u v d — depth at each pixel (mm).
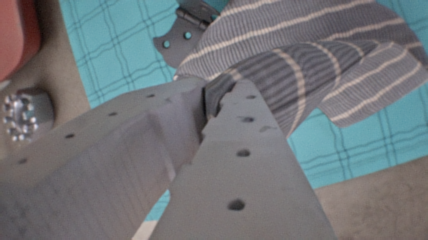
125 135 53
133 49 220
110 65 229
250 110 52
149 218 249
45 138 51
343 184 191
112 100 65
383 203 183
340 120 171
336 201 195
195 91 66
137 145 56
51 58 252
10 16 260
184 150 65
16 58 222
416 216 176
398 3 152
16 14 214
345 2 161
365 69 139
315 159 193
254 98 56
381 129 174
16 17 214
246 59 73
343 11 163
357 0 159
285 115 81
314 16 170
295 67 78
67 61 245
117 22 219
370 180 184
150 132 58
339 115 169
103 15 222
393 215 182
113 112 58
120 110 59
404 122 167
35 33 238
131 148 55
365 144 179
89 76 239
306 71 80
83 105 249
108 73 232
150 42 214
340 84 154
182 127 67
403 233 181
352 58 91
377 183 182
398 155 173
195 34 199
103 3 220
